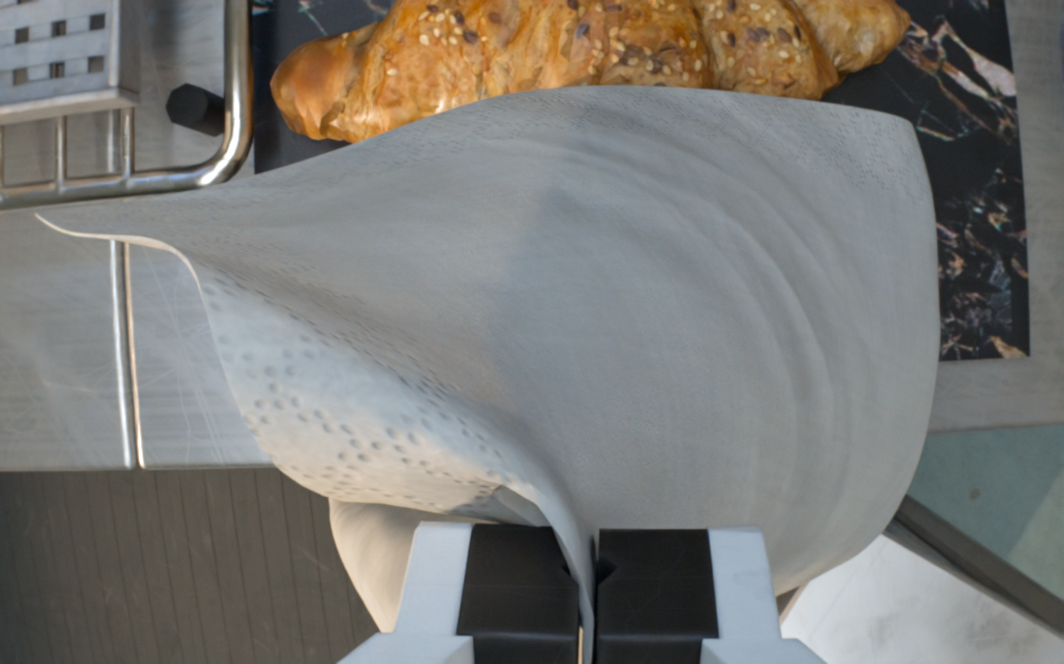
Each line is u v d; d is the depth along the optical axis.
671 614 0.090
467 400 0.100
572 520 0.098
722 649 0.086
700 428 0.149
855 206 0.263
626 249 0.164
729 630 0.088
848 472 0.241
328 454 0.094
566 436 0.113
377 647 0.087
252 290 0.096
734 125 0.250
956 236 0.308
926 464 1.222
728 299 0.177
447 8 0.269
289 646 1.242
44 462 0.320
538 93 0.230
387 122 0.276
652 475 0.129
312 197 0.179
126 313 0.319
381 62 0.273
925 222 0.283
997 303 0.309
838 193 0.260
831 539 0.279
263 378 0.091
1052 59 0.307
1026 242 0.308
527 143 0.199
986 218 0.308
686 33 0.262
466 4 0.269
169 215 0.172
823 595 0.348
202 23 0.309
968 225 0.308
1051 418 0.315
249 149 0.282
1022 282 0.309
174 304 0.316
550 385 0.122
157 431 0.318
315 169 0.198
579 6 0.258
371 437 0.093
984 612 0.348
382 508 0.272
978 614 0.348
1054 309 0.312
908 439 0.276
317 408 0.092
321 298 0.111
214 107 0.291
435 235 0.155
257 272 0.112
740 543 0.098
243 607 1.239
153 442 0.319
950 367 0.314
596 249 0.159
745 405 0.168
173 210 0.177
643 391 0.137
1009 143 0.306
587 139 0.205
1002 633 0.348
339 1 0.306
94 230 0.153
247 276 0.102
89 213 0.176
